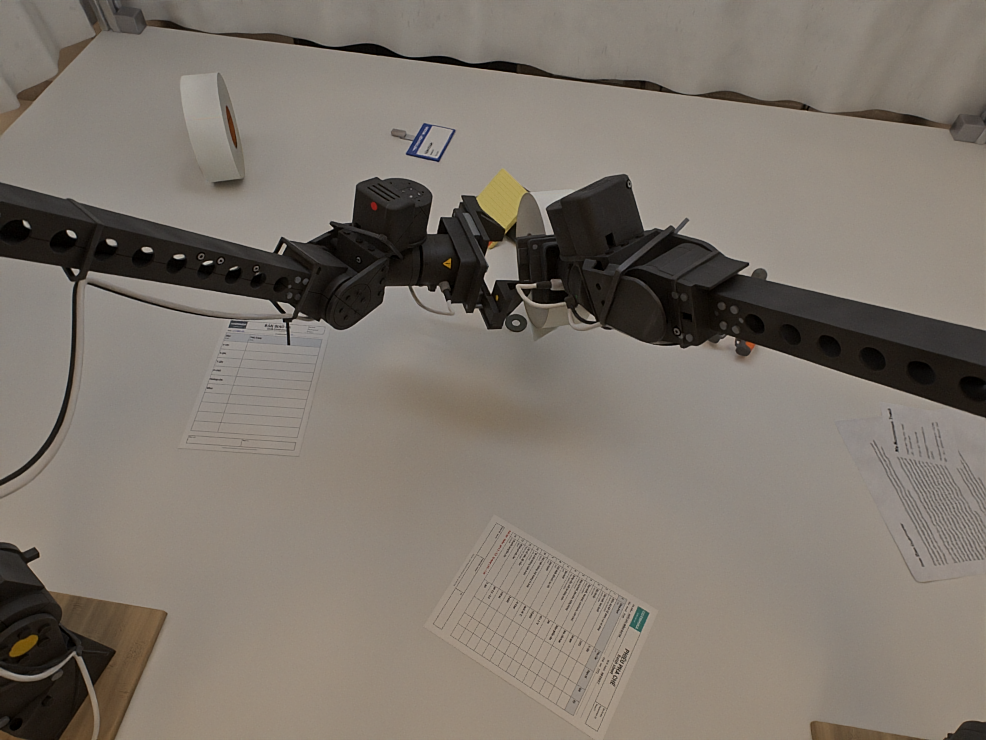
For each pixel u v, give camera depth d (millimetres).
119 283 957
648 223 1088
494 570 741
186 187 1083
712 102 1301
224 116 998
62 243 425
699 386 903
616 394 888
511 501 791
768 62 1257
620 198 541
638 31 1251
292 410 848
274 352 899
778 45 1227
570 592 731
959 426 886
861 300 1012
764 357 938
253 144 1155
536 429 851
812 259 1058
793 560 766
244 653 679
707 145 1219
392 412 855
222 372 876
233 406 847
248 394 859
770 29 1214
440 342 924
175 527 752
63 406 391
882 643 717
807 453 850
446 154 1166
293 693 660
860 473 837
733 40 1242
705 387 902
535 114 1249
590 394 886
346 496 785
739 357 936
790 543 778
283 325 927
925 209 1145
